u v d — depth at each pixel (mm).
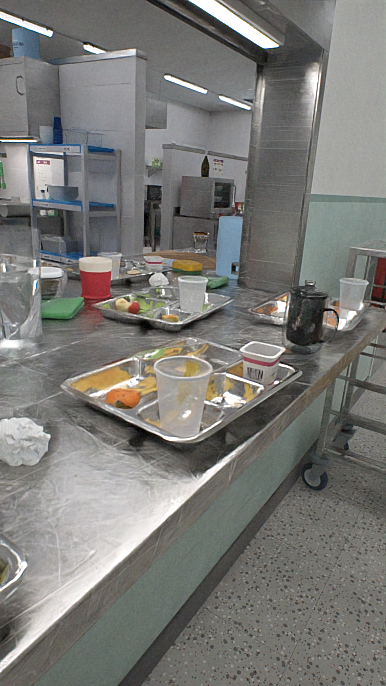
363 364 2792
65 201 3578
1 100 3631
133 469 525
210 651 1250
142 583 1064
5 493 472
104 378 723
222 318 1148
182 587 1262
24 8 4868
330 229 1648
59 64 3624
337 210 1667
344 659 1251
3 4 4790
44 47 6306
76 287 1374
